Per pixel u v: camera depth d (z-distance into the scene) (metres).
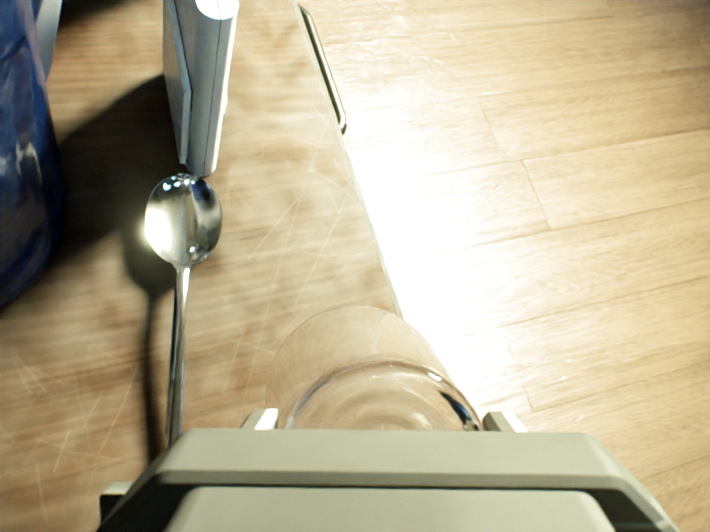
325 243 0.442
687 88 1.604
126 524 0.147
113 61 0.454
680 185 1.494
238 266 0.423
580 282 1.347
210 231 0.421
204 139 0.403
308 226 0.444
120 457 0.369
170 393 0.378
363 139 1.351
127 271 0.406
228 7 0.322
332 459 0.152
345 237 0.447
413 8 1.502
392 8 1.488
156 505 0.147
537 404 1.234
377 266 0.444
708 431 1.293
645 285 1.379
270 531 0.129
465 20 1.524
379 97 1.396
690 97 1.596
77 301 0.394
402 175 1.342
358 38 1.438
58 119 0.431
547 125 1.469
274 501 0.140
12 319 0.382
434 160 1.371
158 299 0.405
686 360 1.338
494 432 0.167
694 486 1.245
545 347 1.278
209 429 0.168
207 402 0.390
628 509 0.144
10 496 0.351
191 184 0.430
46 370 0.377
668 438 1.268
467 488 0.145
